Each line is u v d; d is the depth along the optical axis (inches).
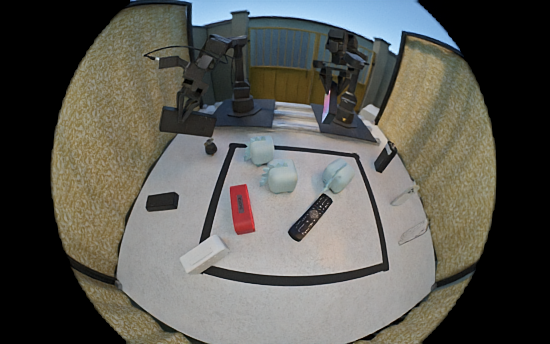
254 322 8.54
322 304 9.89
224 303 9.70
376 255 12.96
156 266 10.62
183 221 15.31
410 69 15.38
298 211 17.34
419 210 16.58
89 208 5.42
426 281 7.27
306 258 13.57
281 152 24.13
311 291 11.04
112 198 10.98
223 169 21.19
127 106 11.92
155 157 21.84
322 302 10.05
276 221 16.41
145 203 15.98
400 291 8.43
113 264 7.18
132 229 12.73
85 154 5.00
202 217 16.01
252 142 19.53
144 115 16.36
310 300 10.34
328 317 8.66
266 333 7.62
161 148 23.28
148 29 6.60
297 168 21.95
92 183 6.76
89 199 5.65
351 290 10.54
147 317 4.50
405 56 14.83
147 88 15.17
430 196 15.48
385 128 31.73
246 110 28.83
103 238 7.18
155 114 19.80
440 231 10.43
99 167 8.11
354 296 9.95
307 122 31.39
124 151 13.33
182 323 6.54
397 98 24.36
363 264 12.48
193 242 13.79
